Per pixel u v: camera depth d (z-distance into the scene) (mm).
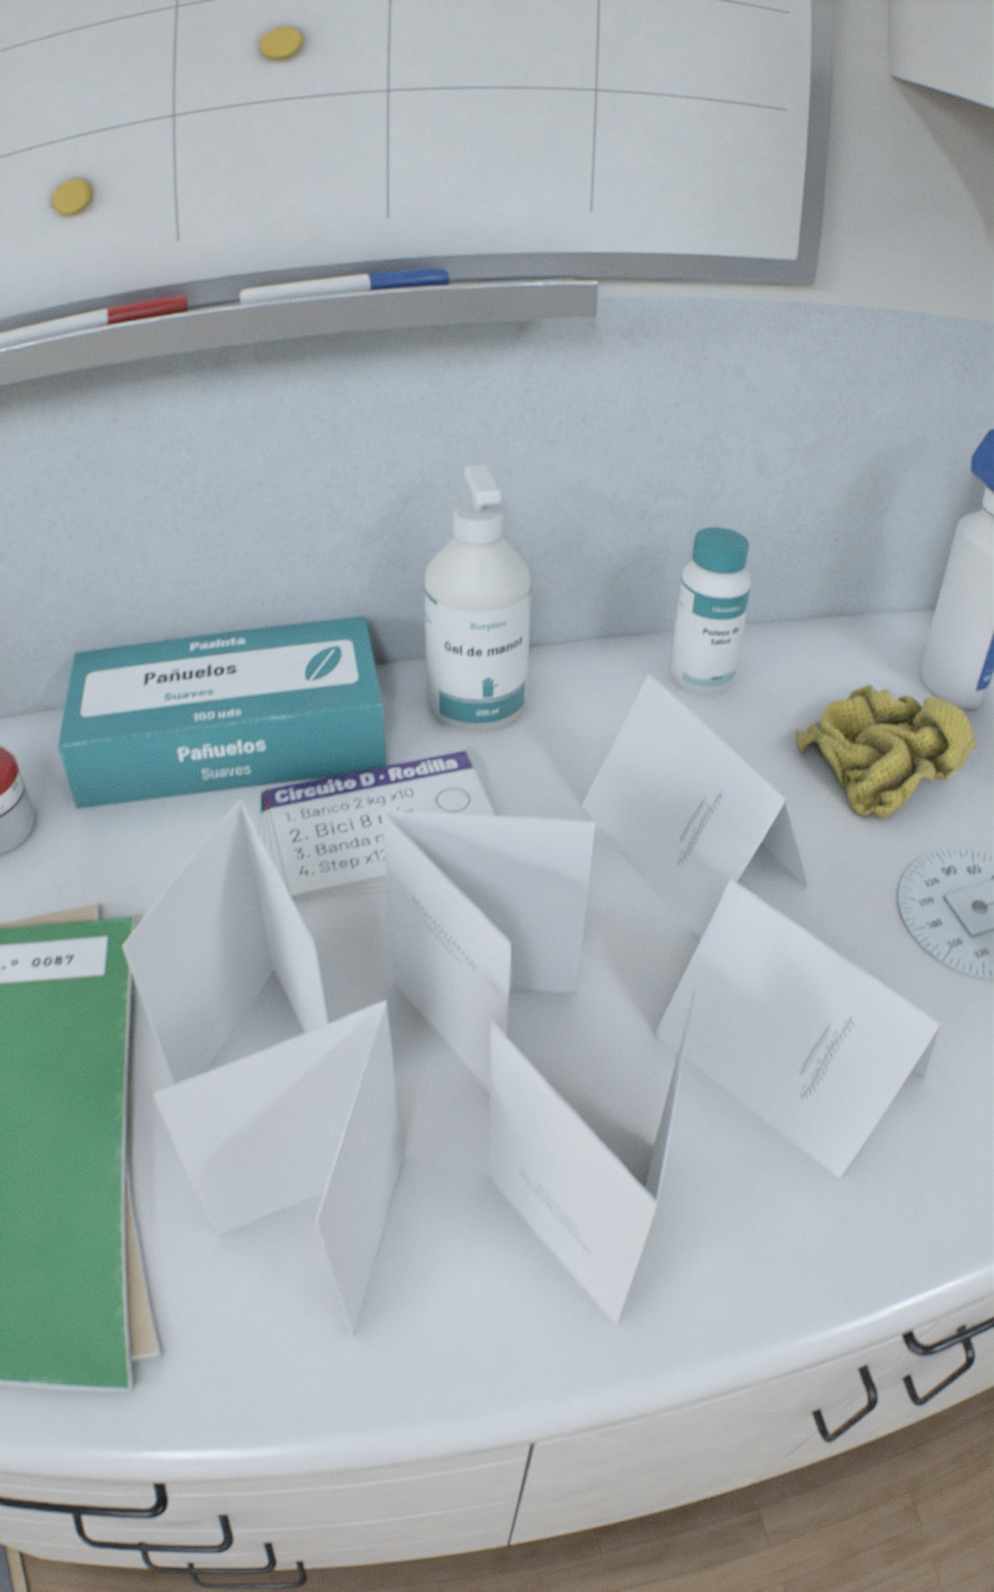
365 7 519
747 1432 760
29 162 534
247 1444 436
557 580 879
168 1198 536
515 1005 641
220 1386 458
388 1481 616
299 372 711
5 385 595
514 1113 485
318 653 797
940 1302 498
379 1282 508
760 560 909
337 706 750
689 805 690
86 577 775
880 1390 804
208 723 734
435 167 616
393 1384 466
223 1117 462
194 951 554
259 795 771
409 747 813
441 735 824
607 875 721
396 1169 548
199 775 759
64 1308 469
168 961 530
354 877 706
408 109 582
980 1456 1132
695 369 775
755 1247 524
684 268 701
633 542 870
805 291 744
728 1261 518
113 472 725
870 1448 1174
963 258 739
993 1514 1045
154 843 732
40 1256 489
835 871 727
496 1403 460
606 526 855
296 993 598
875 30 581
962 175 683
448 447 778
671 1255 522
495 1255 522
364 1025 472
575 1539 1099
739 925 582
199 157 571
